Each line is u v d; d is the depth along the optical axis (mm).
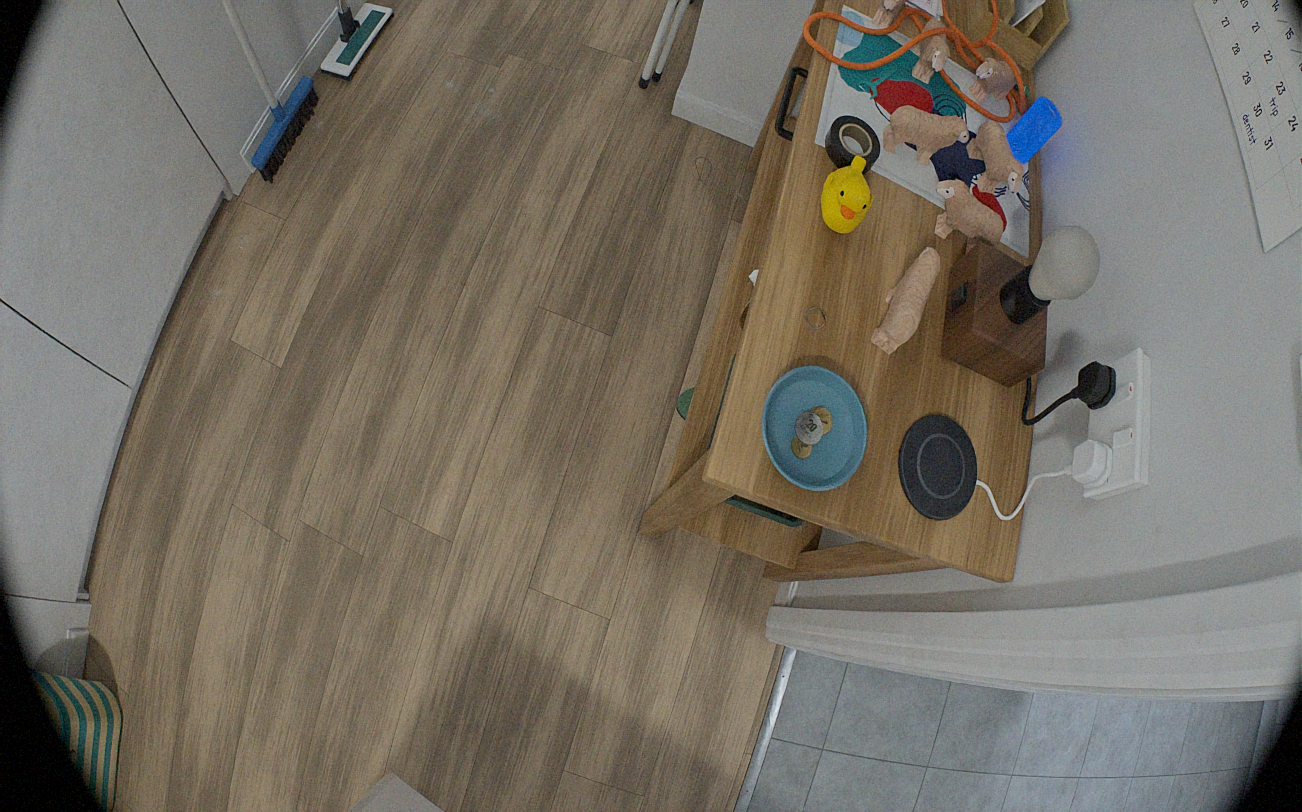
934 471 578
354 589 1172
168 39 901
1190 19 433
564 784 1123
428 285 1393
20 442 717
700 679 1234
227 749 988
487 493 1282
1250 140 339
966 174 705
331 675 1105
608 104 1610
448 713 1131
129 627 1008
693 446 1167
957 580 681
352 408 1283
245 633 1087
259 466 1204
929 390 612
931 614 680
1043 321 579
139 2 768
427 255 1413
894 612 773
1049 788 1234
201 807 917
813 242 639
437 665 1158
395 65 1559
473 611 1205
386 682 1126
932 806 1198
